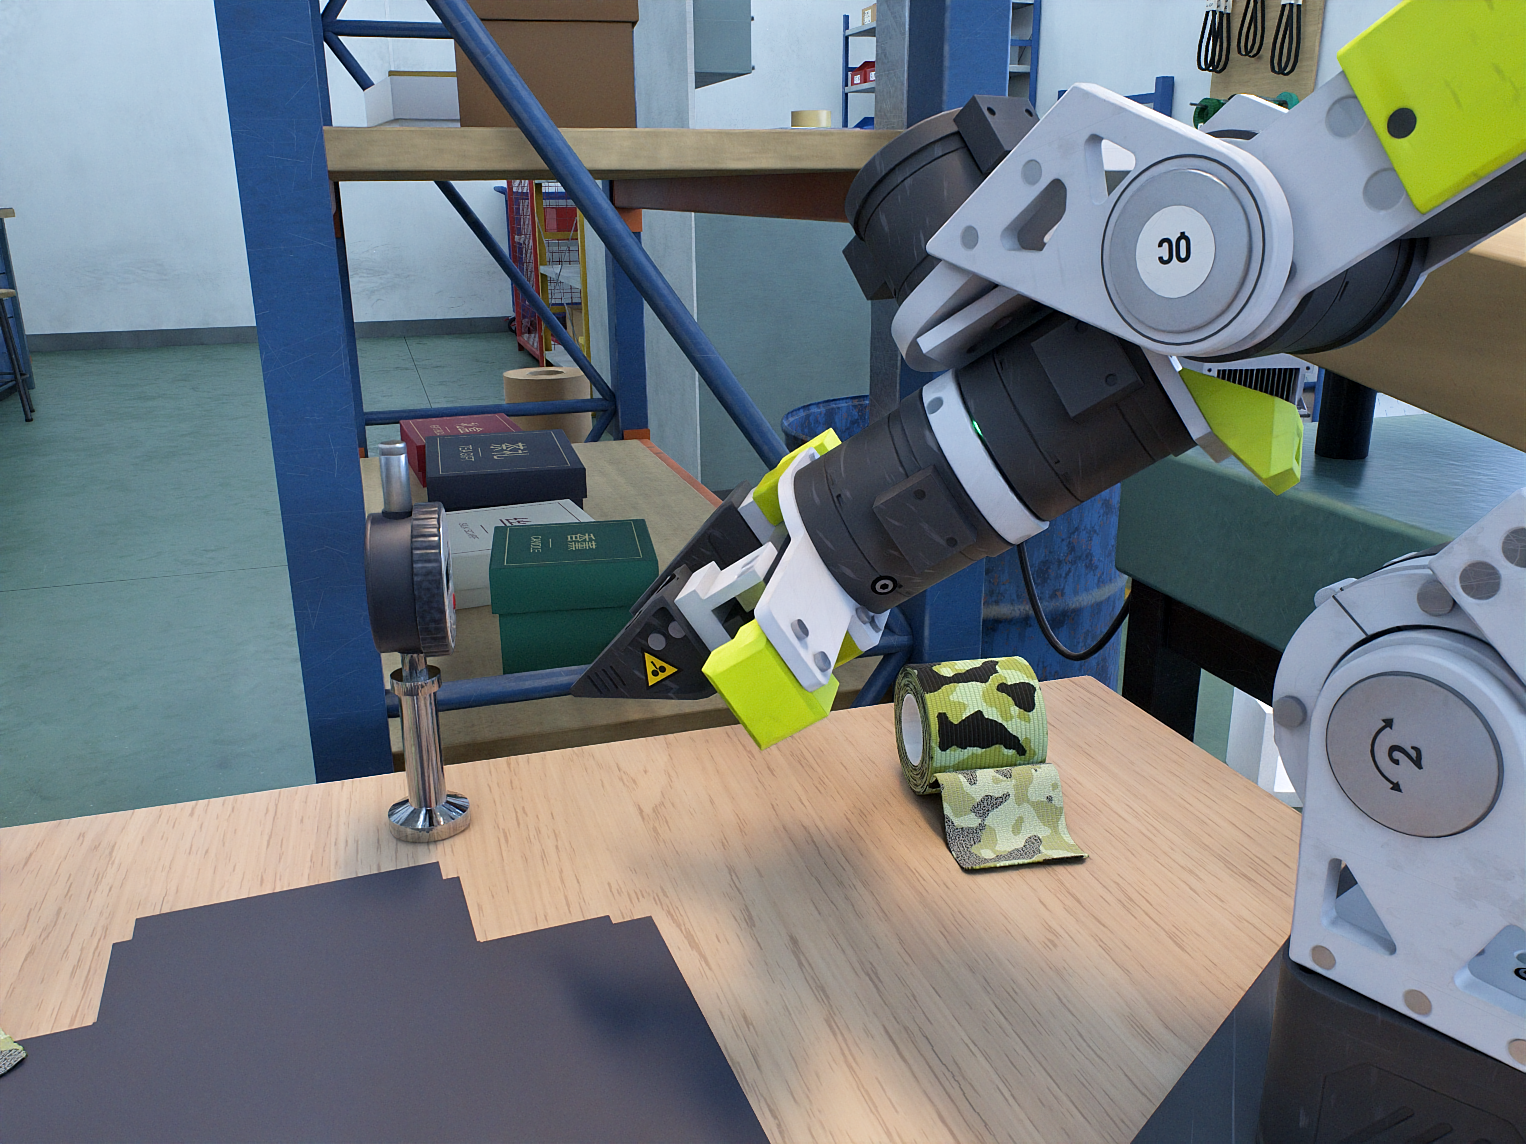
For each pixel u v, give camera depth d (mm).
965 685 509
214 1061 370
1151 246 289
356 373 1513
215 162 7033
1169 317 290
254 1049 375
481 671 856
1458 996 271
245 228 581
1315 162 268
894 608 770
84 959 420
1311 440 846
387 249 7446
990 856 478
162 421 4879
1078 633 1488
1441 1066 277
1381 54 250
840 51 7938
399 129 639
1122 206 295
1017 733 505
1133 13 5494
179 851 489
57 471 4023
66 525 3371
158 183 6976
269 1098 355
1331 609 287
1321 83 4487
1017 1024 384
